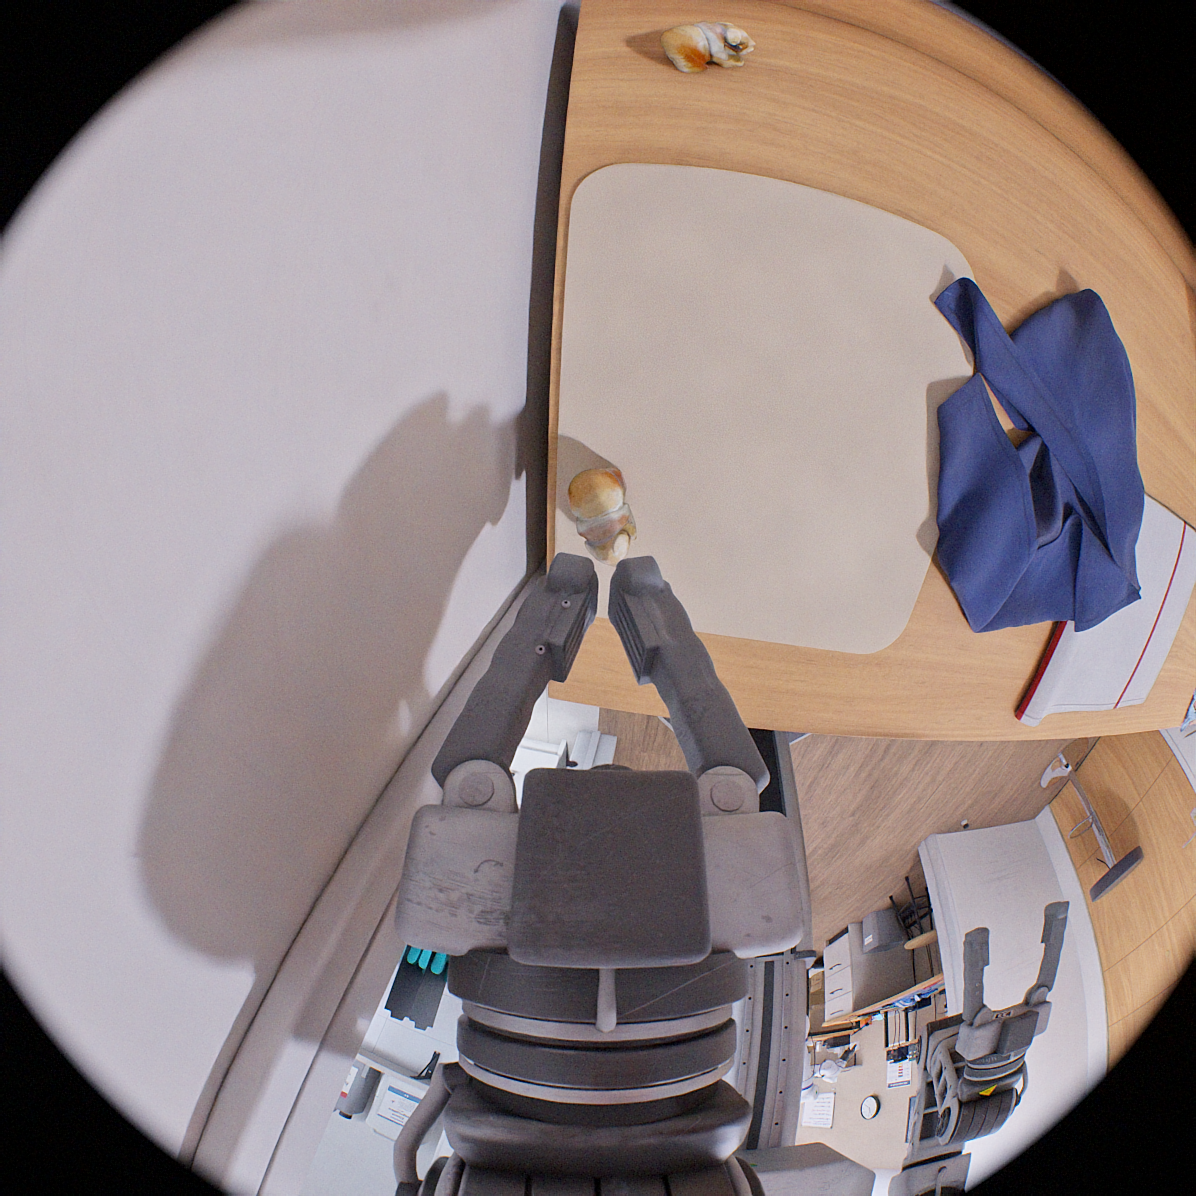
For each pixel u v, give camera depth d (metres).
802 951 0.482
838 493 0.191
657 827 0.065
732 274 0.152
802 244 0.136
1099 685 0.186
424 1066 0.758
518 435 0.226
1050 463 0.135
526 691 0.129
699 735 0.118
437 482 0.153
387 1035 0.836
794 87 0.082
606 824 0.065
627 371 0.186
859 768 1.433
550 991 0.052
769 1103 0.256
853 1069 1.493
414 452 0.133
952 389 0.148
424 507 0.147
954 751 1.312
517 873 0.059
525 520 0.263
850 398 0.168
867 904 2.025
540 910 0.054
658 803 0.068
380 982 0.099
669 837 0.064
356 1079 0.560
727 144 0.117
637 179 0.134
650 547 0.227
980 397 0.144
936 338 0.139
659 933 0.052
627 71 0.096
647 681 0.152
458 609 0.188
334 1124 0.394
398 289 0.099
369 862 0.108
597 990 0.051
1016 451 0.145
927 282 0.125
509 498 0.230
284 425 0.076
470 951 0.063
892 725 0.255
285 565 0.085
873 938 1.890
